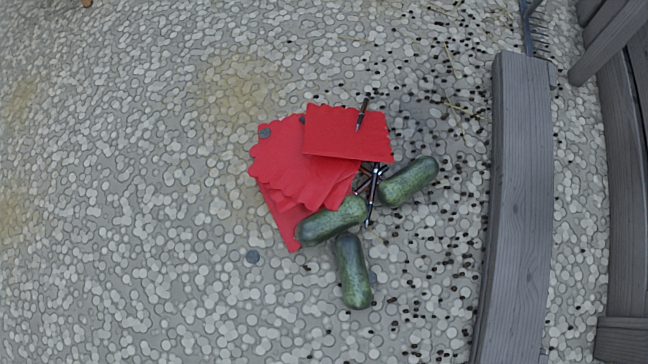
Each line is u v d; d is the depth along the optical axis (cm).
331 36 81.3
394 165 71.2
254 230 68.8
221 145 74.4
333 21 82.8
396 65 77.8
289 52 80.4
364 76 77.3
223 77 79.4
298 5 85.2
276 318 63.9
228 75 79.7
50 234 71.3
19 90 85.4
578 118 71.8
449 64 77.3
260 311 64.4
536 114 65.3
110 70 83.9
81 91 82.8
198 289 66.0
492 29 80.0
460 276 64.0
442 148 71.6
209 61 81.5
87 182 74.4
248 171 67.2
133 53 84.9
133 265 68.0
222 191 71.5
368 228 67.0
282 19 83.9
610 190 65.4
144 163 74.6
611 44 57.3
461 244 65.8
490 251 62.2
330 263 66.3
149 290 66.4
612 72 67.3
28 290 67.6
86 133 78.6
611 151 66.5
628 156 60.1
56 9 94.7
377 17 82.1
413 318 62.4
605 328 55.2
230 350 62.5
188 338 63.4
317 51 80.1
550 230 58.5
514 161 62.7
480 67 76.7
